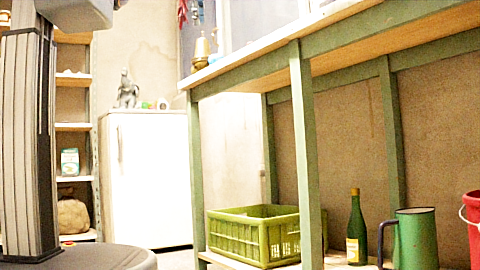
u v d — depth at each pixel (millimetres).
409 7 729
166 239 2250
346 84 1398
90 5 1023
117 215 2125
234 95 2167
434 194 1112
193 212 1588
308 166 992
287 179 1754
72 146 2593
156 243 2217
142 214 2198
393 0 763
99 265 966
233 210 1649
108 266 957
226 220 1444
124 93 2413
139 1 2961
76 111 2634
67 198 2366
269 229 1265
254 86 1672
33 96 1029
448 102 1076
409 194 1193
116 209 2127
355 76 1346
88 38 2577
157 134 2304
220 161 2302
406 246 890
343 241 1443
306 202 988
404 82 1217
